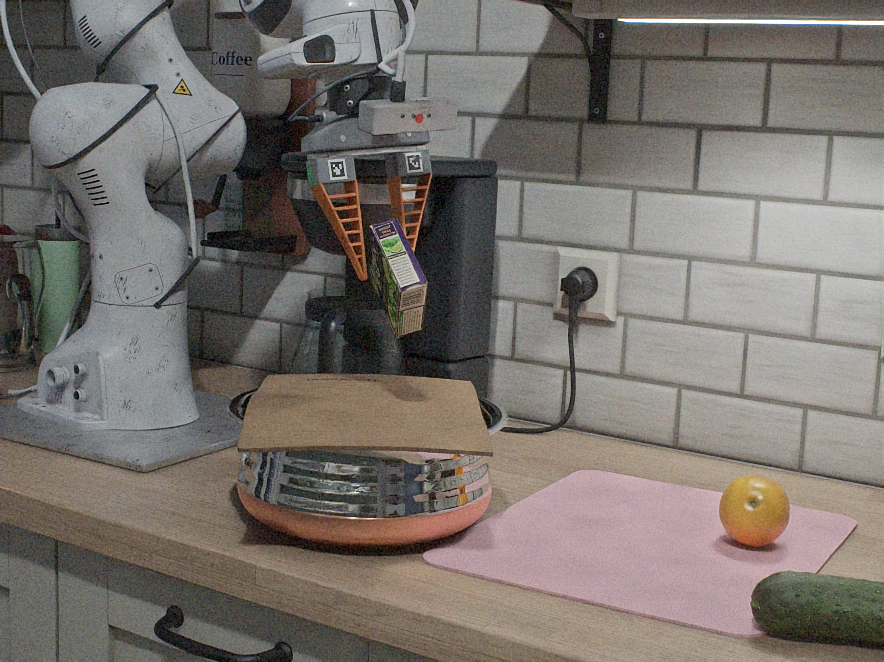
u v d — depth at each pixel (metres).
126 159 1.435
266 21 1.218
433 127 1.141
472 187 1.476
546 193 1.609
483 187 1.494
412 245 1.214
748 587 1.091
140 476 1.337
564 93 1.581
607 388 1.594
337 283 1.802
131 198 1.447
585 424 1.616
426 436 1.103
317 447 1.069
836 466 1.449
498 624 0.994
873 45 1.376
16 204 2.147
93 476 1.329
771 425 1.485
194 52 1.898
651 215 1.537
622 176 1.551
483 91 1.641
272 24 1.219
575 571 1.111
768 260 1.466
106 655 1.250
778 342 1.470
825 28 1.402
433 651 1.011
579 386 1.614
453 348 1.494
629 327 1.569
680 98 1.501
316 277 1.821
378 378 1.323
